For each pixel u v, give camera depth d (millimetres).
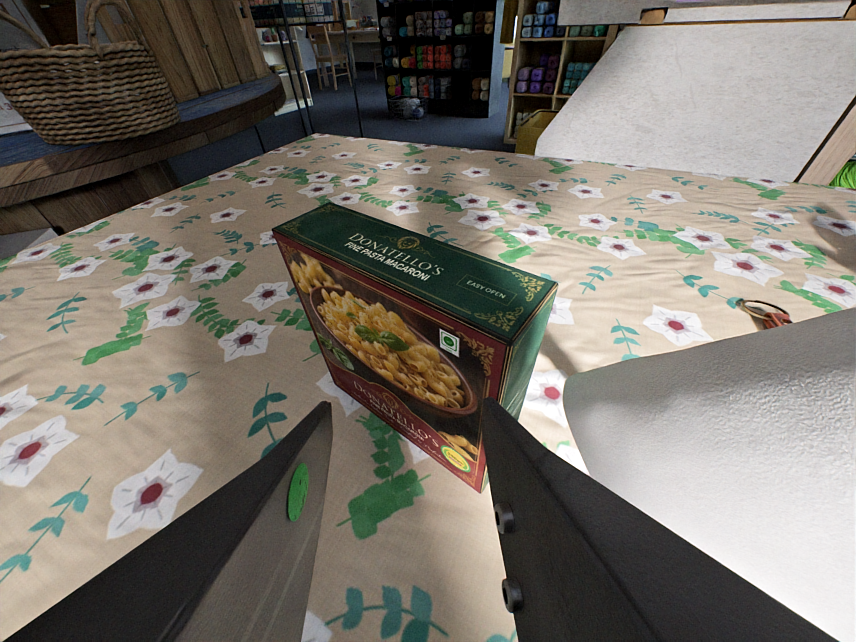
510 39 2633
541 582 59
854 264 327
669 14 494
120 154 641
